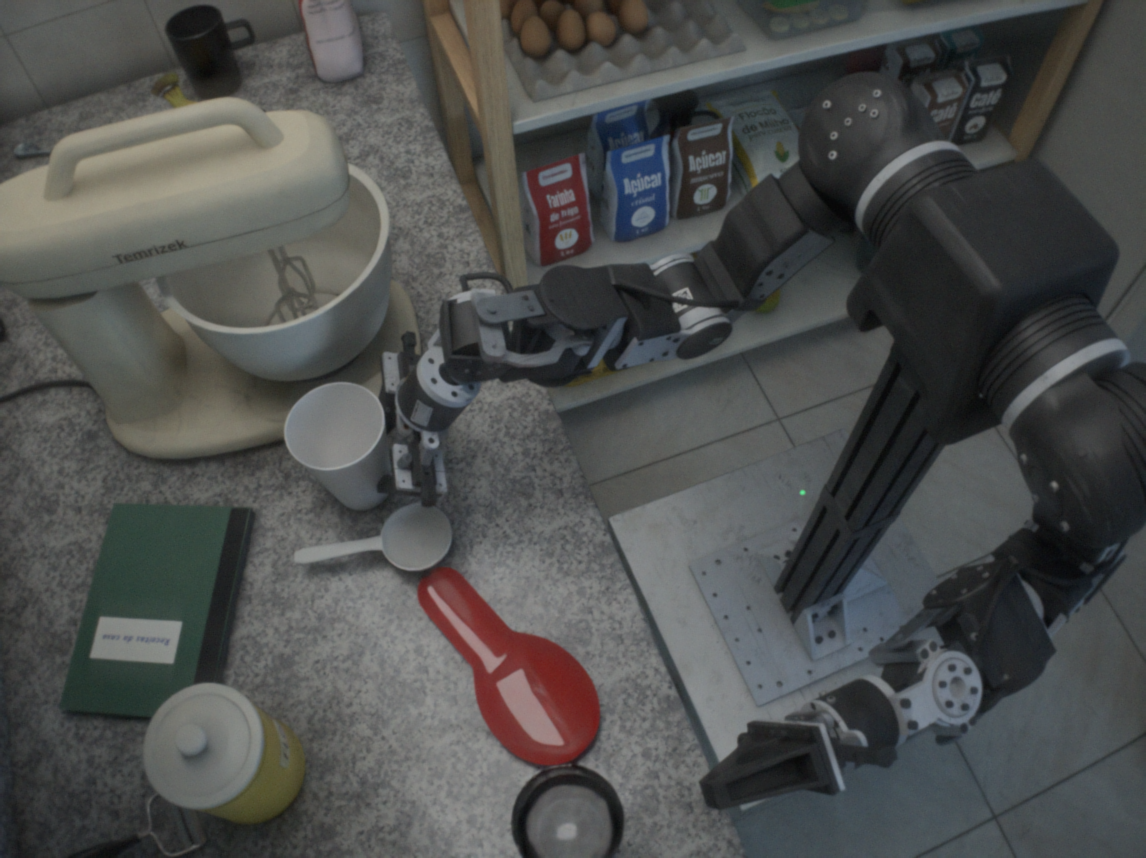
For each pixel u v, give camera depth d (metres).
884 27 1.247
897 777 1.537
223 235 0.711
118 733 0.757
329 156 0.709
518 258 1.373
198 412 0.887
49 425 0.926
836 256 1.979
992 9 1.275
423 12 1.343
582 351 0.726
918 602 1.222
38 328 0.996
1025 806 1.498
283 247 0.840
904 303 0.635
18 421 0.929
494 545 0.845
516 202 1.270
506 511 0.863
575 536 0.848
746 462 1.874
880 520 0.927
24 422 0.929
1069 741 1.553
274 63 1.232
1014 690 0.642
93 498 0.879
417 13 1.341
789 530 1.273
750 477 1.330
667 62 1.194
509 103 1.168
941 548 1.762
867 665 1.179
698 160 1.428
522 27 1.206
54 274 0.695
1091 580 0.682
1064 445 0.523
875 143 0.645
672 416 1.936
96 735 0.755
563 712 0.753
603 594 0.818
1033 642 0.659
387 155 1.123
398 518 0.843
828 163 0.671
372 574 0.833
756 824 1.506
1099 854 1.445
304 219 0.727
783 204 0.720
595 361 0.783
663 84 1.183
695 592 1.240
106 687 0.764
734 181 1.581
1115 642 1.645
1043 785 1.515
